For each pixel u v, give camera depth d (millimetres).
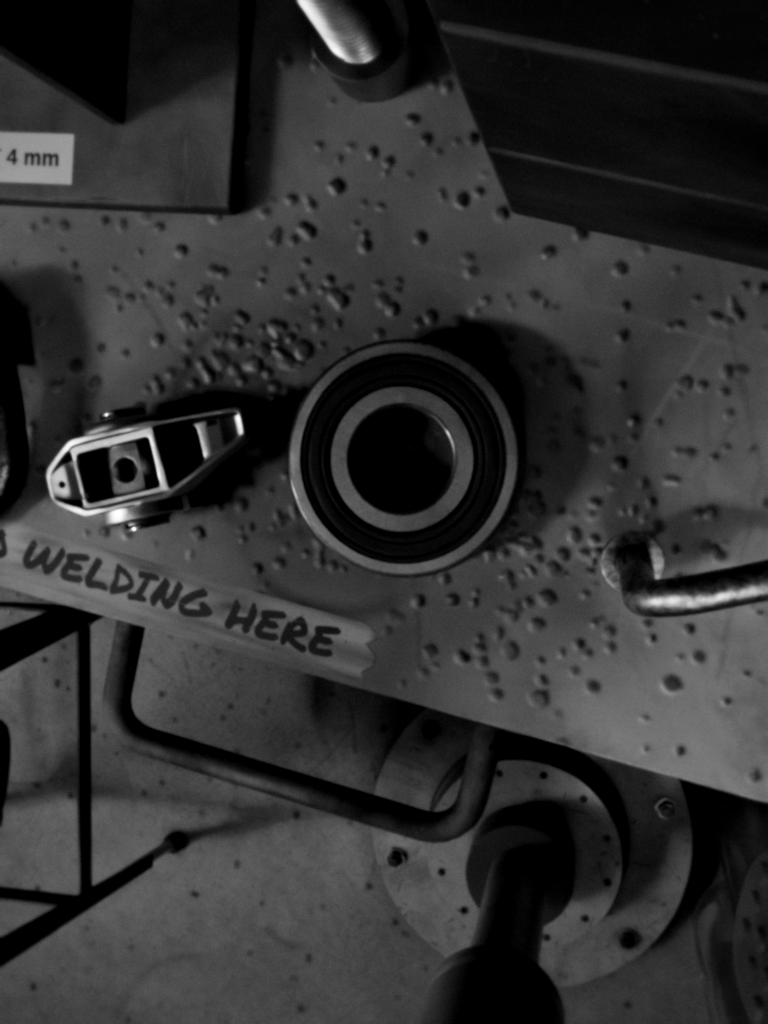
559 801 1124
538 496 315
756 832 1192
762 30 134
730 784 308
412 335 319
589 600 313
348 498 306
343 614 330
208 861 1336
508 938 887
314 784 343
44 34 275
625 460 309
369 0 269
